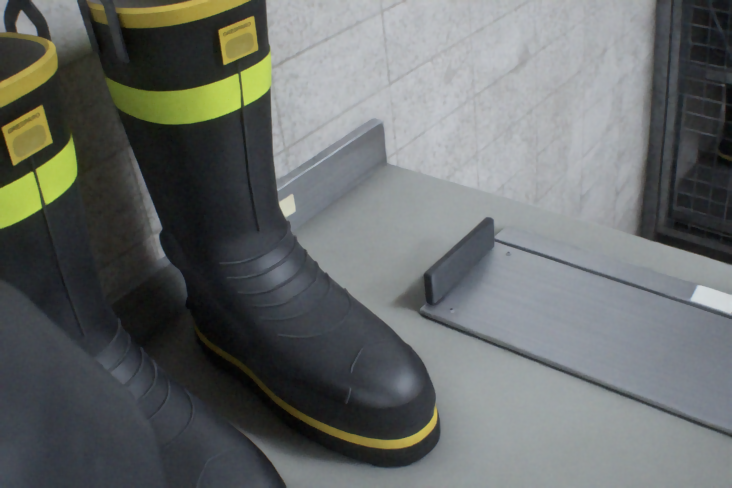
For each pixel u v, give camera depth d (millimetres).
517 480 674
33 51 563
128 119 672
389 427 674
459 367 800
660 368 752
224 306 739
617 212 2104
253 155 683
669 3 1913
